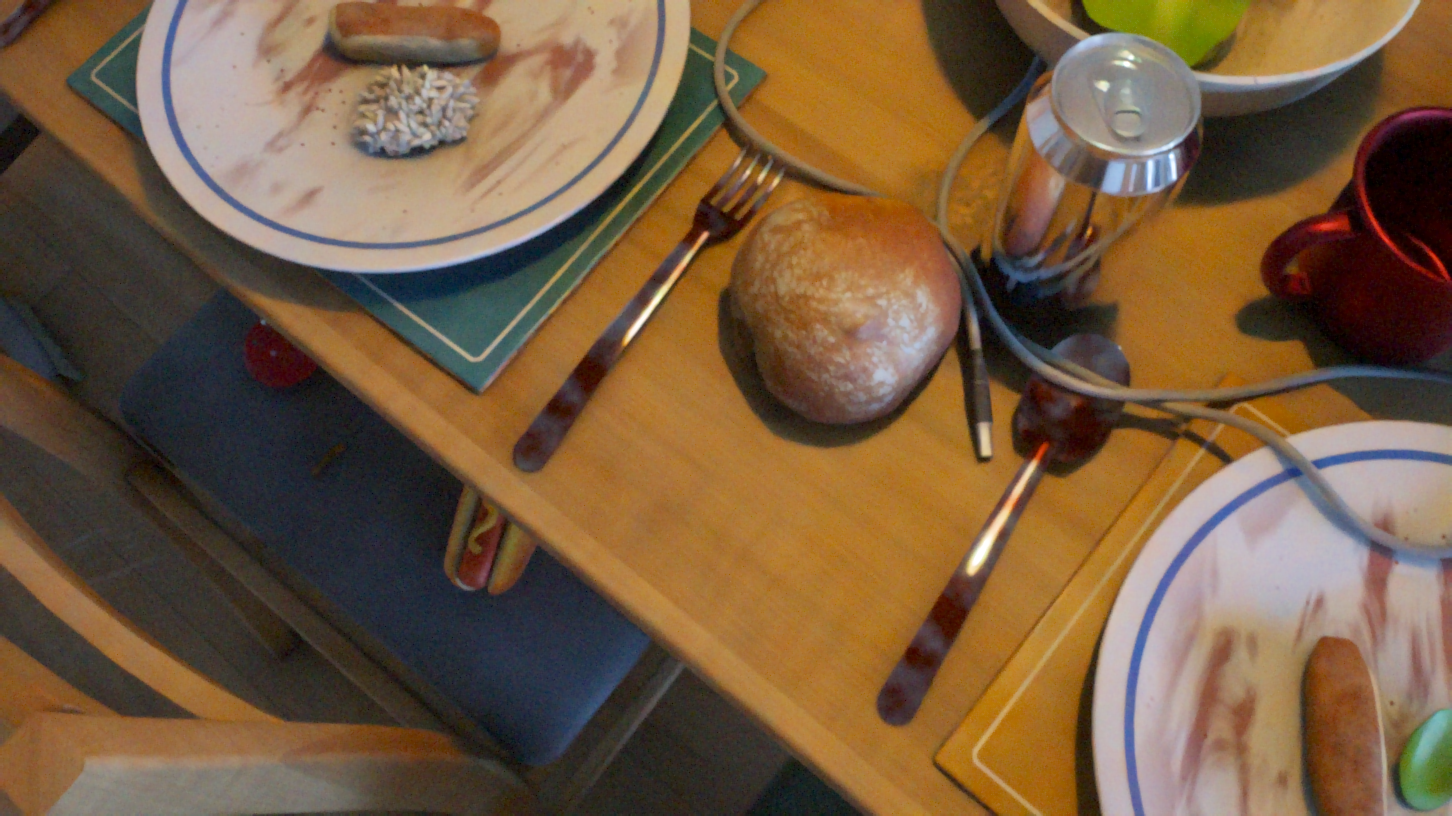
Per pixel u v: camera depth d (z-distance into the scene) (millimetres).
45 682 404
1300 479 486
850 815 741
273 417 857
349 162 575
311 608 836
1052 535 505
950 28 612
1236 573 476
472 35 579
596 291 558
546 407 528
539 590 802
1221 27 570
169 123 570
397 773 587
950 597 485
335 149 578
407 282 557
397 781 594
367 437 848
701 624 494
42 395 763
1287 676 467
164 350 884
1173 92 443
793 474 519
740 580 501
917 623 492
